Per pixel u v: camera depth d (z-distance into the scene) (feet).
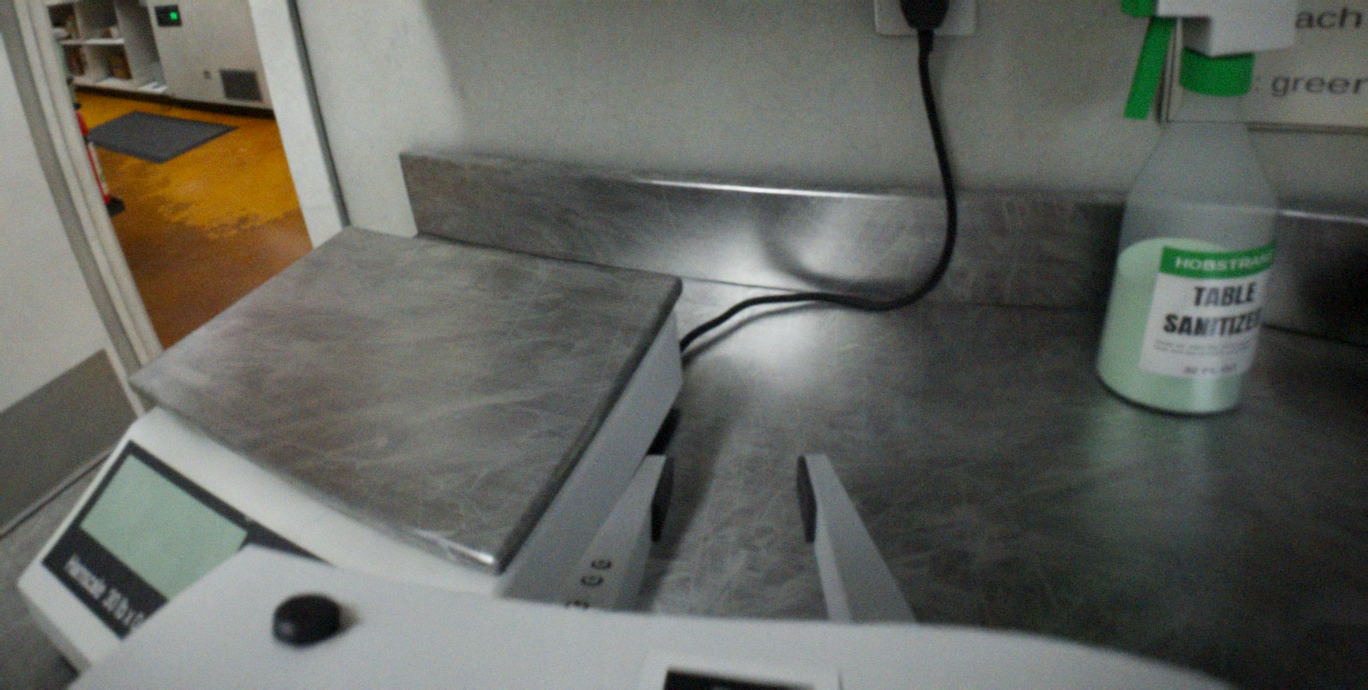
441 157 2.192
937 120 1.458
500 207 2.122
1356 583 0.826
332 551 0.841
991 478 1.029
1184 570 0.836
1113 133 1.334
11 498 4.005
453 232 2.251
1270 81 1.137
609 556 0.352
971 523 0.955
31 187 4.297
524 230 2.103
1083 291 1.379
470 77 2.128
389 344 1.223
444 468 0.908
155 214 9.411
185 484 0.975
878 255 1.608
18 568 1.066
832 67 1.618
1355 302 1.130
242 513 0.914
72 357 4.446
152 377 1.129
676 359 1.356
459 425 0.999
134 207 9.720
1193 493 0.926
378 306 1.352
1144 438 1.025
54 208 4.449
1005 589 0.842
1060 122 1.391
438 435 0.979
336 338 1.250
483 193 2.138
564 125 2.016
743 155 1.786
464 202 2.187
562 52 1.952
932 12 1.378
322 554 0.840
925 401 1.260
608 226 1.954
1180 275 0.994
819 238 1.670
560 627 0.173
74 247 4.704
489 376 1.113
